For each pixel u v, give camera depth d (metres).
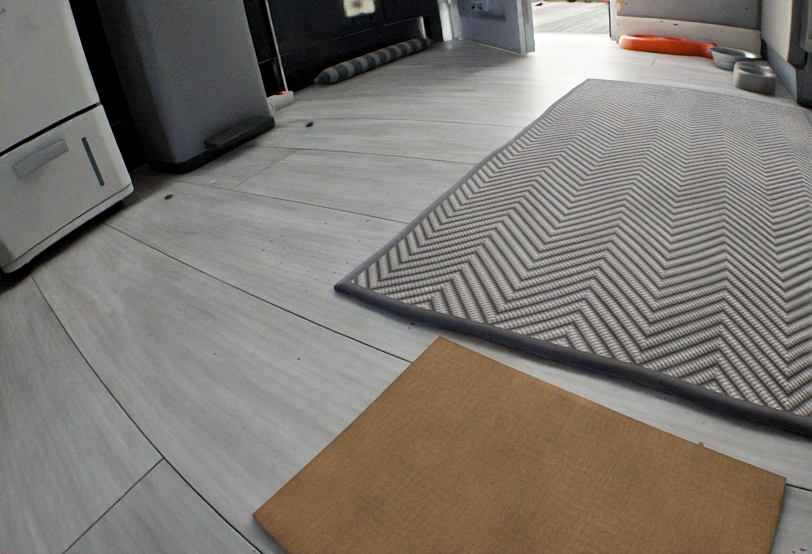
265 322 0.439
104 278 0.581
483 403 0.314
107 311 0.503
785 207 0.452
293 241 0.570
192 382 0.379
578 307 0.379
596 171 0.595
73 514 0.260
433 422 0.308
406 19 1.797
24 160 0.591
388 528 0.245
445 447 0.290
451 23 2.086
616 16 1.540
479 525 0.238
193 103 0.883
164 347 0.427
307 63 1.501
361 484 0.274
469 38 1.891
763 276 0.362
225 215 0.681
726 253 0.402
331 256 0.524
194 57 0.850
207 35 0.858
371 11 1.611
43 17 0.548
